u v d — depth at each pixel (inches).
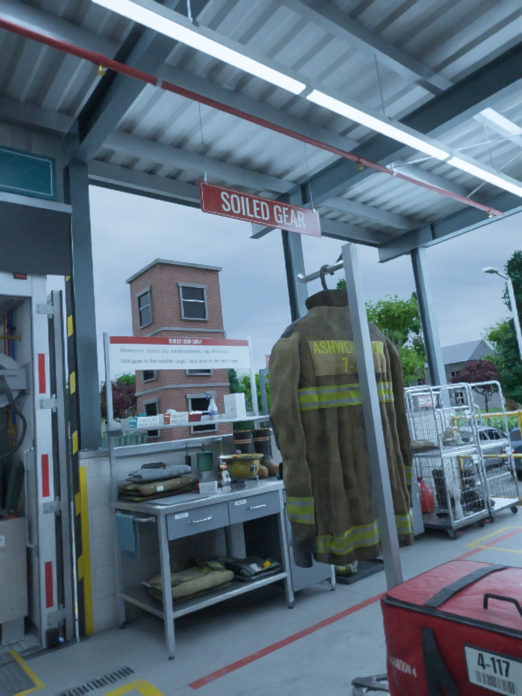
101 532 136.42
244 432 157.88
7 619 128.75
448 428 212.57
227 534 156.76
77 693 100.77
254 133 179.58
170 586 113.63
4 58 133.92
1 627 129.83
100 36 127.74
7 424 142.66
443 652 47.12
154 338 154.22
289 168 208.04
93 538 134.82
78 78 144.14
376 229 285.12
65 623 129.71
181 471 136.21
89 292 148.20
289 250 211.93
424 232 268.33
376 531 64.44
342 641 111.02
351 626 118.36
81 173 153.80
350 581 147.79
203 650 113.83
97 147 146.86
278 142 185.66
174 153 181.17
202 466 154.71
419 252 267.34
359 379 66.10
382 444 64.34
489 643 43.74
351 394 65.72
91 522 135.28
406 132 134.58
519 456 226.81
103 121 135.15
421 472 225.48
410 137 135.87
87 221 152.05
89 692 100.28
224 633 121.99
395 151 167.32
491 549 167.36
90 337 145.81
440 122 157.00
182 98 157.53
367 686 80.20
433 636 47.66
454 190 233.33
